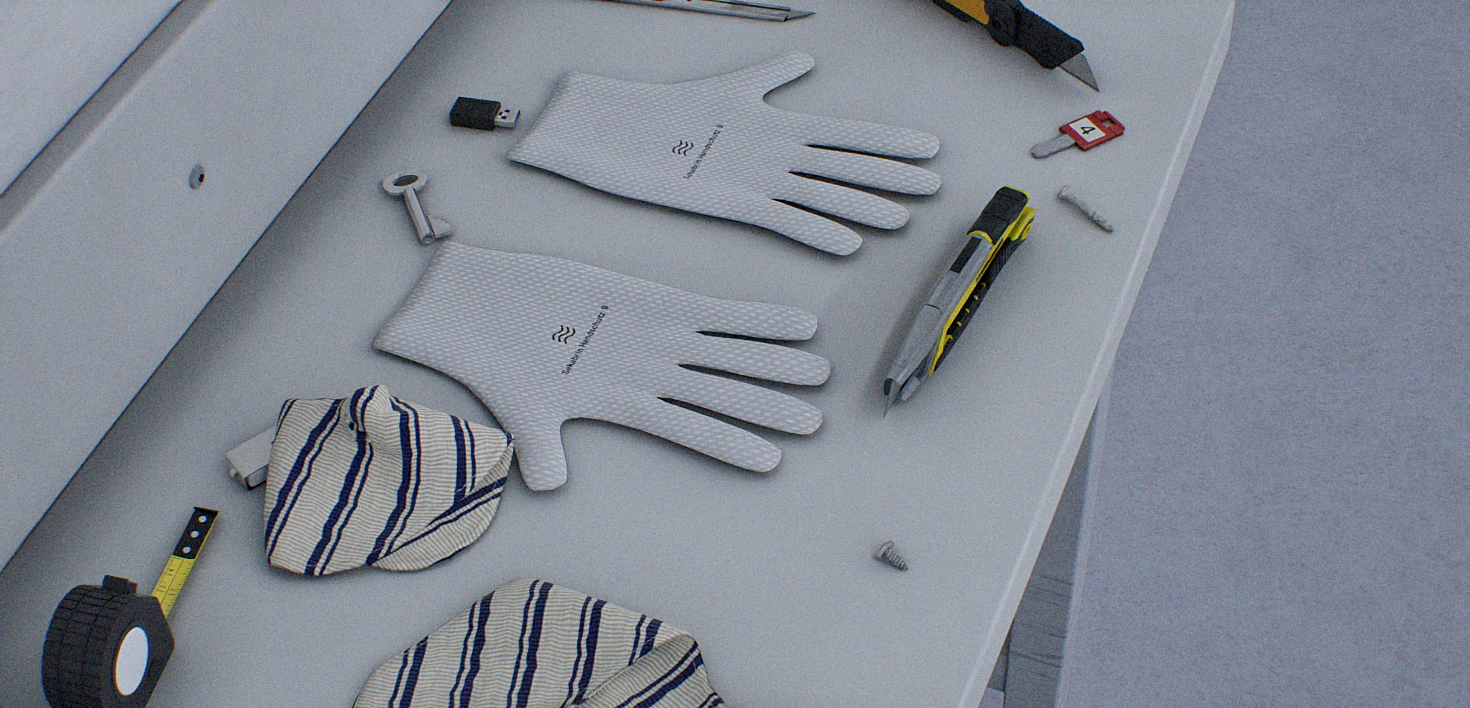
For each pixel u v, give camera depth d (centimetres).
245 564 98.8
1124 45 124.4
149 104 98.5
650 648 92.5
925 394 105.2
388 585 97.7
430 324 109.2
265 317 110.5
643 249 113.2
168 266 103.7
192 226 104.9
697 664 93.3
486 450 101.0
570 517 100.3
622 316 109.1
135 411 106.0
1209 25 125.6
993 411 104.2
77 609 89.5
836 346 107.7
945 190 115.7
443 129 120.8
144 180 99.7
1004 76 122.6
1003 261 109.1
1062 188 114.3
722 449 101.8
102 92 97.1
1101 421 148.2
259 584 98.0
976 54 124.1
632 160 117.7
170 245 103.4
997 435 103.1
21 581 98.4
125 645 90.2
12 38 90.3
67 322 96.5
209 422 105.3
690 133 119.2
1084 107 120.4
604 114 120.7
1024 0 127.7
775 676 93.5
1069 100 120.9
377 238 114.5
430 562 98.2
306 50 111.2
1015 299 109.6
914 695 92.6
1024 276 110.8
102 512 101.3
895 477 101.4
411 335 108.3
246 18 104.7
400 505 100.0
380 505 99.9
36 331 94.3
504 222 115.1
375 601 97.1
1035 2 127.5
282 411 102.4
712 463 102.4
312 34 111.3
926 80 122.5
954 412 104.3
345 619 96.4
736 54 124.7
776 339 107.6
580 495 101.3
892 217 113.0
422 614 96.5
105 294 98.9
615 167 116.8
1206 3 127.1
